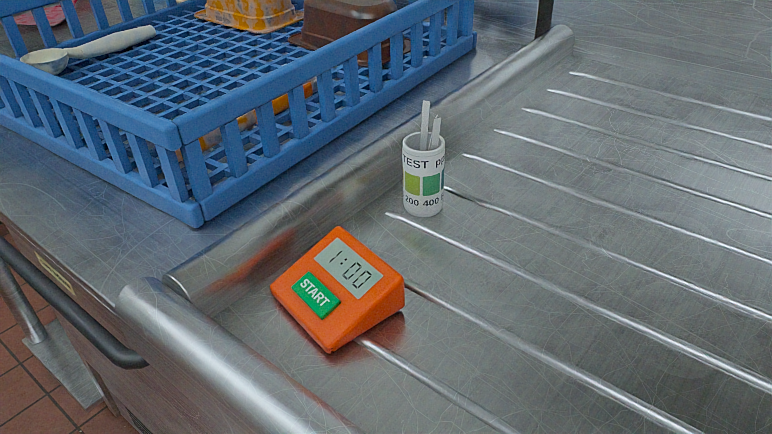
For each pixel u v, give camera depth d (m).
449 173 0.554
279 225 0.445
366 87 0.693
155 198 0.514
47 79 0.526
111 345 0.609
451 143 0.600
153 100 0.685
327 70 0.570
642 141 0.582
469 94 0.611
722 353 0.371
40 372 1.461
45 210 0.532
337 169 0.498
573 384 0.357
